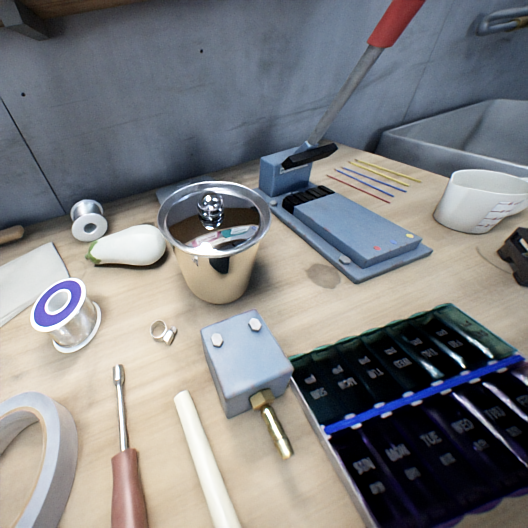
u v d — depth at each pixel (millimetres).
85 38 429
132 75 482
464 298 274
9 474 218
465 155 552
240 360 203
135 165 592
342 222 363
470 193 317
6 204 555
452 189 331
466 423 176
